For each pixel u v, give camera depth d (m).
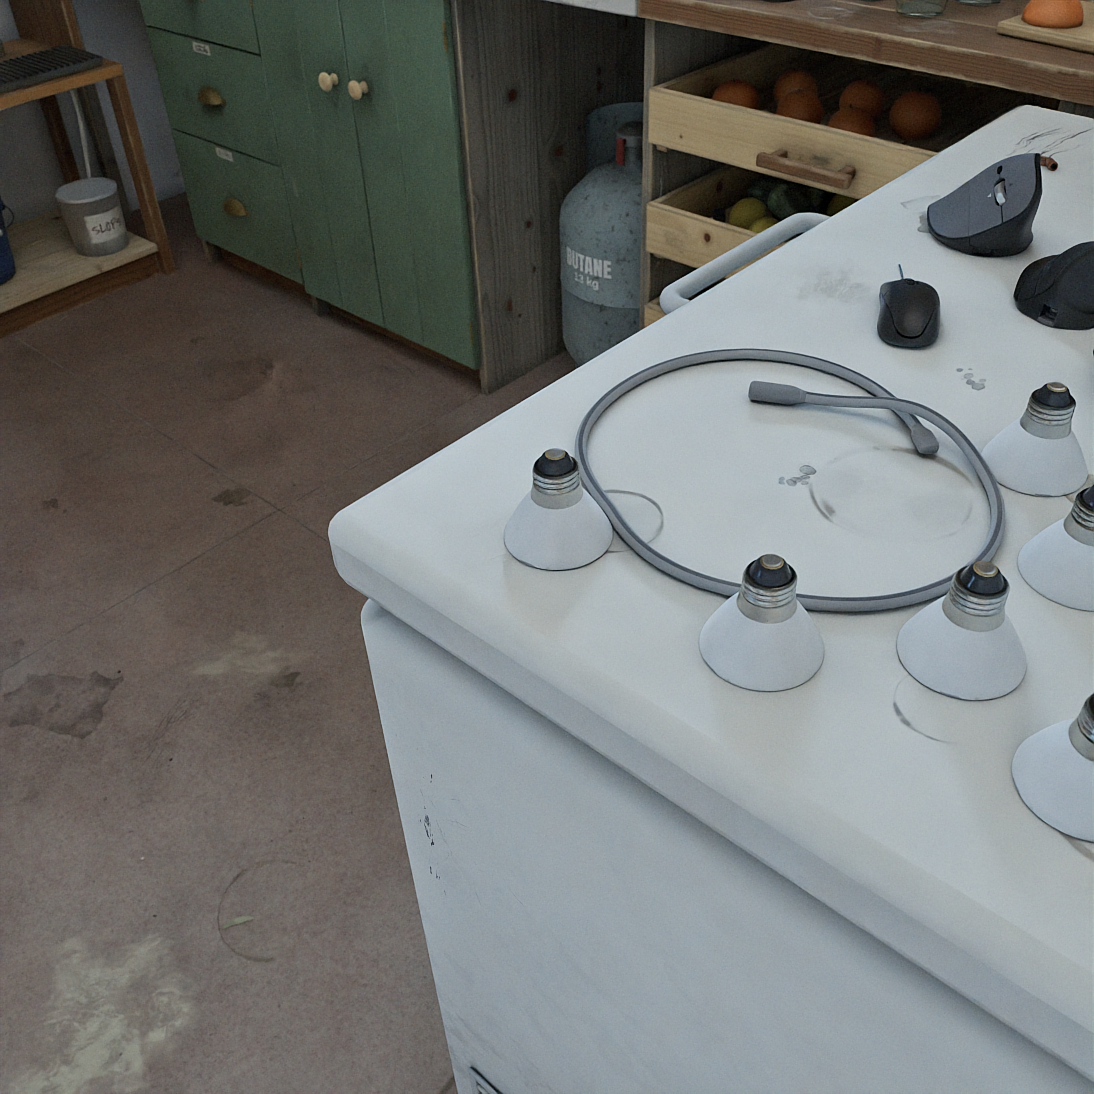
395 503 0.657
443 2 1.864
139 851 1.491
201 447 2.264
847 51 1.404
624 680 0.538
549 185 2.246
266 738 1.643
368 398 2.392
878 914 0.463
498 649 0.577
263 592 1.903
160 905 1.424
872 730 0.508
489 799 0.683
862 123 1.579
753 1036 0.599
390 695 0.708
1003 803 0.473
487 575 0.603
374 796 1.553
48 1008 1.316
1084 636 0.551
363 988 1.326
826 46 1.420
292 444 2.261
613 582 0.595
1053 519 0.625
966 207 0.905
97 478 2.190
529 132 2.137
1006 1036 0.461
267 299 2.785
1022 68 1.267
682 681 0.536
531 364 2.450
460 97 1.977
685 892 0.569
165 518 2.079
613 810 0.578
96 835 1.514
